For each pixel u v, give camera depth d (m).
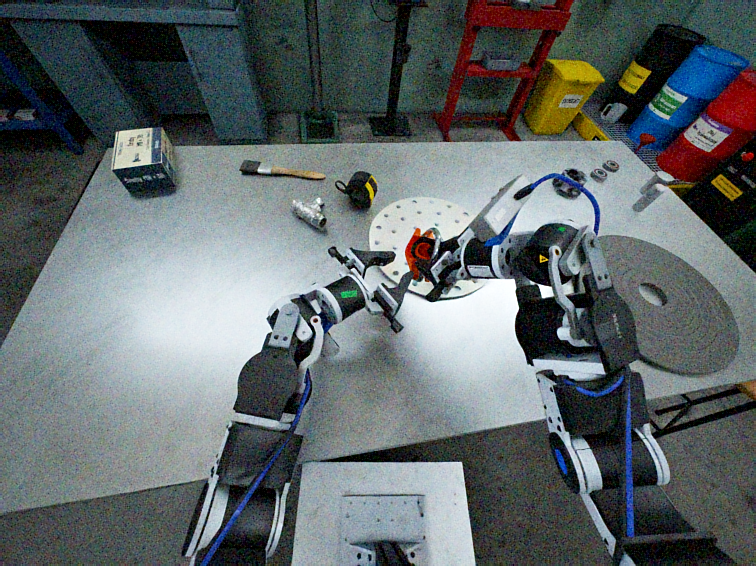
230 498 0.283
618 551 0.229
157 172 0.661
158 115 2.252
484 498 1.164
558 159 0.903
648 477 0.265
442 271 0.393
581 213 0.773
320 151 0.822
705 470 1.285
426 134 2.558
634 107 2.569
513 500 1.168
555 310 0.302
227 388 0.467
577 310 0.293
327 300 0.393
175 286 0.557
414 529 0.717
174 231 0.627
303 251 0.627
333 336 0.529
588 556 1.091
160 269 0.574
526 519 1.138
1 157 1.973
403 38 2.012
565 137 2.735
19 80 1.649
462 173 0.822
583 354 0.309
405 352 0.524
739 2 2.105
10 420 0.418
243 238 0.633
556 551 1.092
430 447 1.247
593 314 0.259
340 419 0.456
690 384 0.537
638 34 2.466
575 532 1.128
